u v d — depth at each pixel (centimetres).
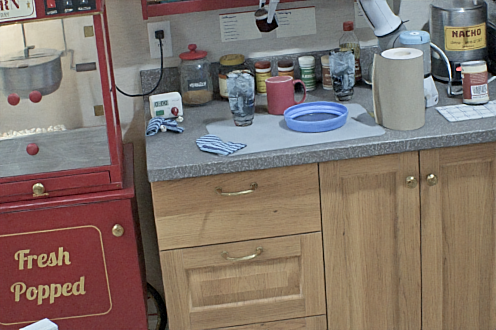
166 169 266.7
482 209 284.8
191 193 272.6
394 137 273.4
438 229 284.9
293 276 285.2
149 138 289.0
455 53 309.3
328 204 278.3
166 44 318.3
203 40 319.8
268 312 287.6
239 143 275.6
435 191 280.8
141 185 333.8
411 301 291.9
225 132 287.3
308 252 282.6
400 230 283.8
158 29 316.6
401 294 290.9
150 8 301.6
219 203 274.5
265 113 301.5
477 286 293.0
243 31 320.2
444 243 287.6
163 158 272.8
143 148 329.6
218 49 321.3
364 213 280.7
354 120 288.0
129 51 318.2
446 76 313.3
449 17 306.0
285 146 272.7
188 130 292.7
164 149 279.4
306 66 316.0
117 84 321.4
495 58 314.6
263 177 273.4
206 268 281.6
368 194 278.8
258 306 286.6
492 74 320.7
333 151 270.4
